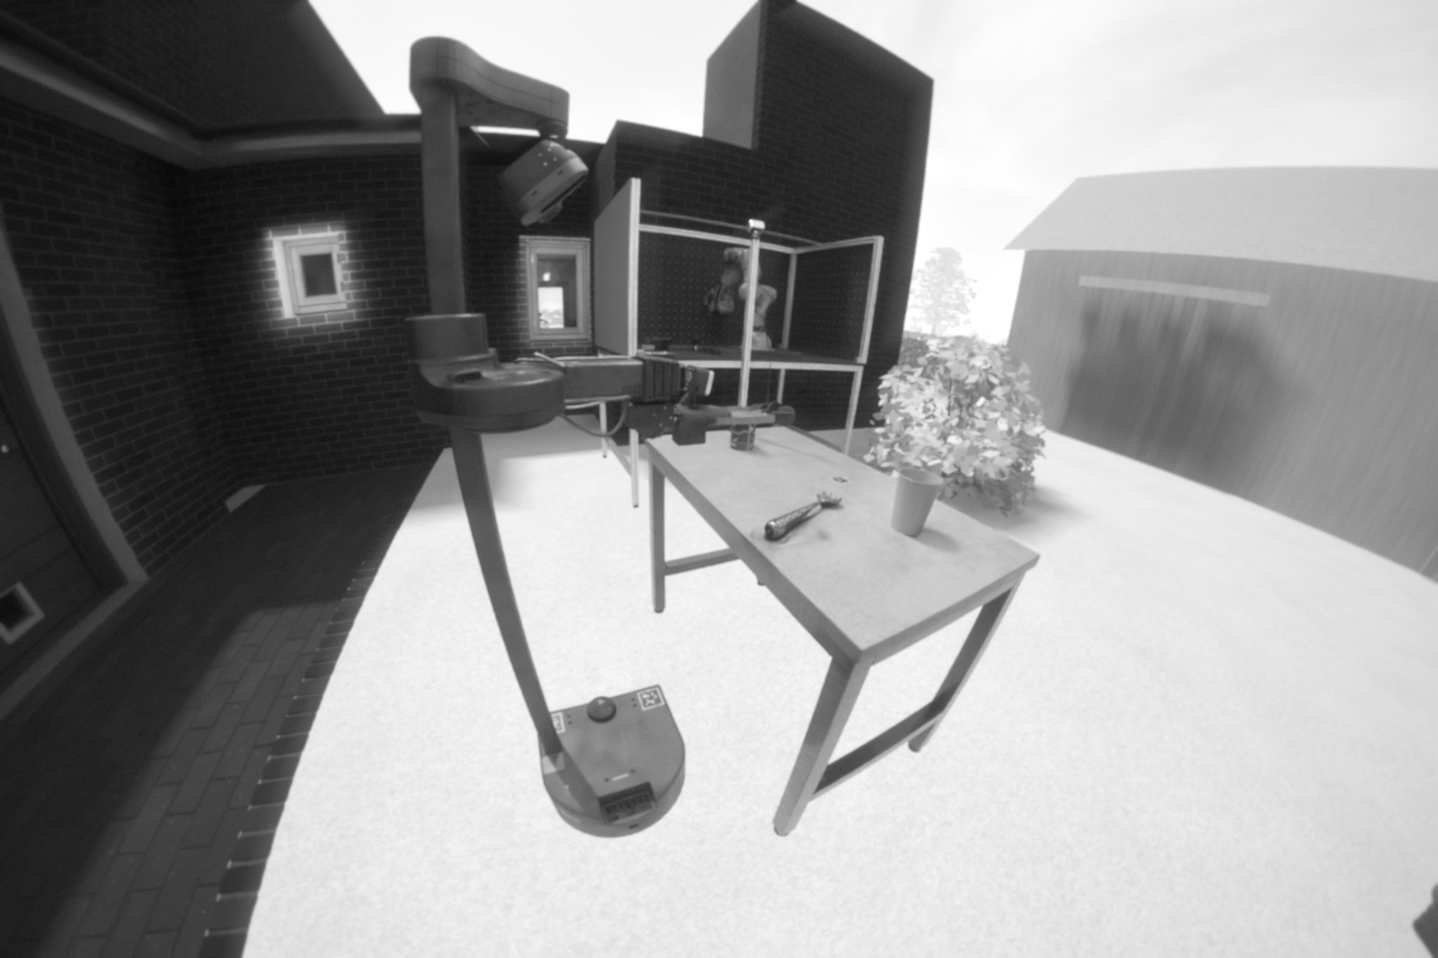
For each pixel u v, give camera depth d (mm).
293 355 2259
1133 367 4478
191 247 1611
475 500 514
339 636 1158
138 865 420
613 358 523
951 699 864
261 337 2094
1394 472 1918
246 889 445
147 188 1230
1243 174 3379
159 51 957
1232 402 3422
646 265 2630
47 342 760
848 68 2650
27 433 769
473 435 480
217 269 1762
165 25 917
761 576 697
